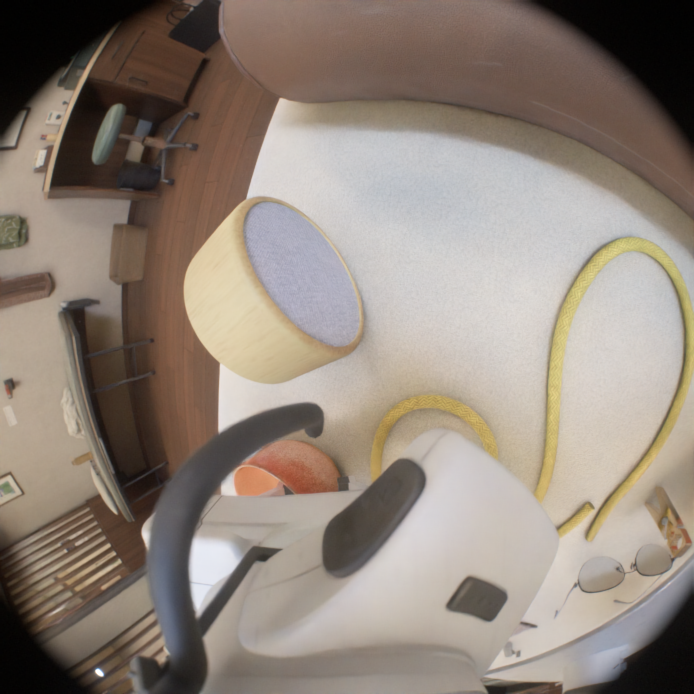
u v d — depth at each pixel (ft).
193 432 4.984
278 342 0.372
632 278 0.311
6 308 2.228
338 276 0.554
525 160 0.359
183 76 2.252
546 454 0.480
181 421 5.154
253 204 0.370
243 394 0.922
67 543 3.696
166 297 4.260
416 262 0.549
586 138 0.197
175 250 3.816
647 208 0.234
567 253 0.384
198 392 4.418
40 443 3.663
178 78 2.213
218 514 0.412
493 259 0.469
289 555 0.182
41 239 2.523
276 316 0.342
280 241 0.409
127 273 4.211
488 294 0.496
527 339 0.478
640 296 0.309
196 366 4.230
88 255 3.832
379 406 0.685
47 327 3.432
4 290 1.964
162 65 1.727
